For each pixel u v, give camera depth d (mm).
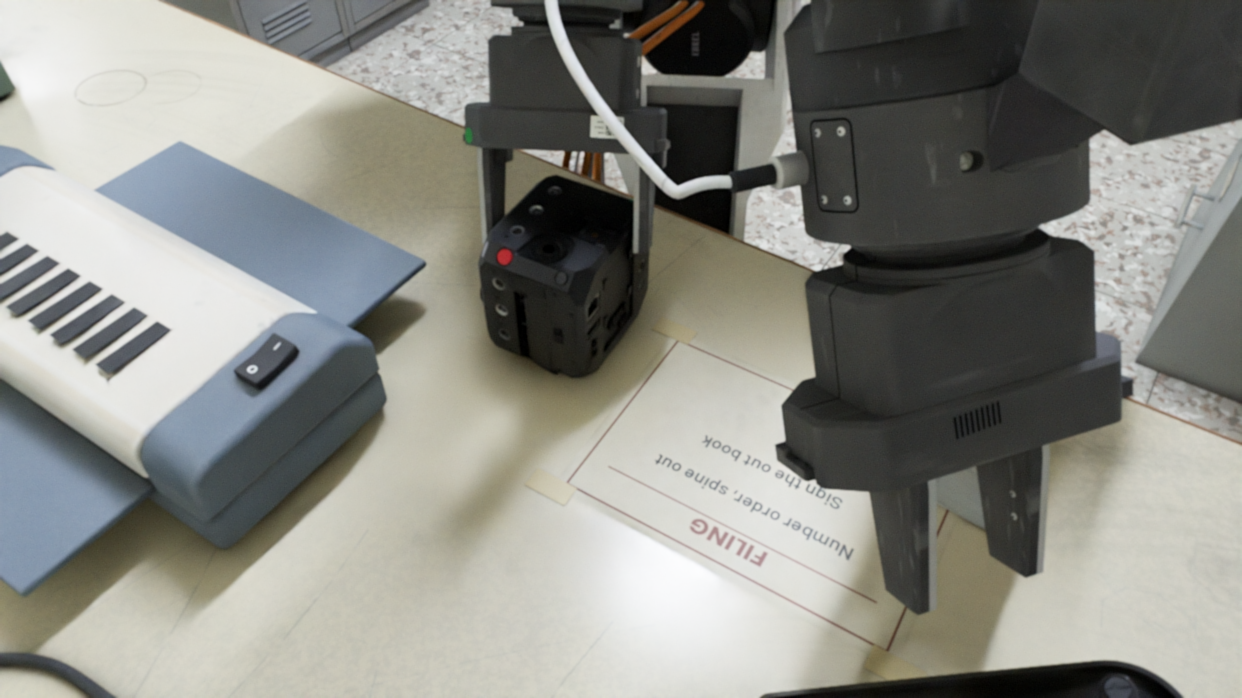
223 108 808
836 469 299
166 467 469
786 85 789
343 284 605
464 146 772
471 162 757
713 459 554
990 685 379
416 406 581
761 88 789
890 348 284
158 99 816
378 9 2353
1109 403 311
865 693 399
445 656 470
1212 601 494
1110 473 549
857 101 267
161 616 485
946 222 265
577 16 509
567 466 550
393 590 495
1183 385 1601
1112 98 151
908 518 317
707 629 481
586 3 496
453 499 534
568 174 746
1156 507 533
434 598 492
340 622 483
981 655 472
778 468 550
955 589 497
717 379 597
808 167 293
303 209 657
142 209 656
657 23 783
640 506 531
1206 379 1579
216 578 500
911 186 265
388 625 482
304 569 503
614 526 522
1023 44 251
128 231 576
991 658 471
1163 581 501
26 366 512
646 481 543
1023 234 287
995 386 299
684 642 476
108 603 490
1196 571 506
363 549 512
